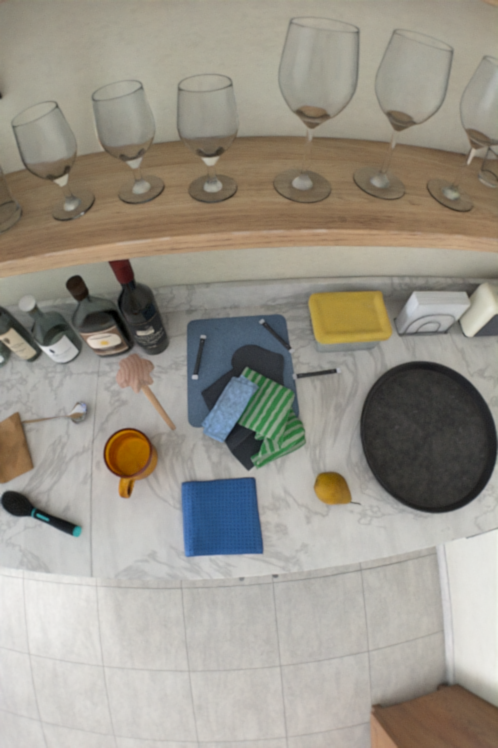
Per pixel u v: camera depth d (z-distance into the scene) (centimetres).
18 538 61.4
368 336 72.8
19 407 73.9
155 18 28.8
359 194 40.8
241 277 78.4
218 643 125.1
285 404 71.5
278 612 131.5
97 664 117.3
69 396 75.4
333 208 39.4
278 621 129.8
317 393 76.5
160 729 104.4
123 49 32.0
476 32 28.2
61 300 77.0
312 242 39.4
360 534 63.9
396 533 63.7
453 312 75.1
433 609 129.0
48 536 62.1
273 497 67.1
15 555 59.7
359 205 39.8
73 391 75.9
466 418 73.5
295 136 46.7
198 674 118.3
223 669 119.8
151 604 131.7
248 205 39.3
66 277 71.4
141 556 61.6
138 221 38.2
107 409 74.3
